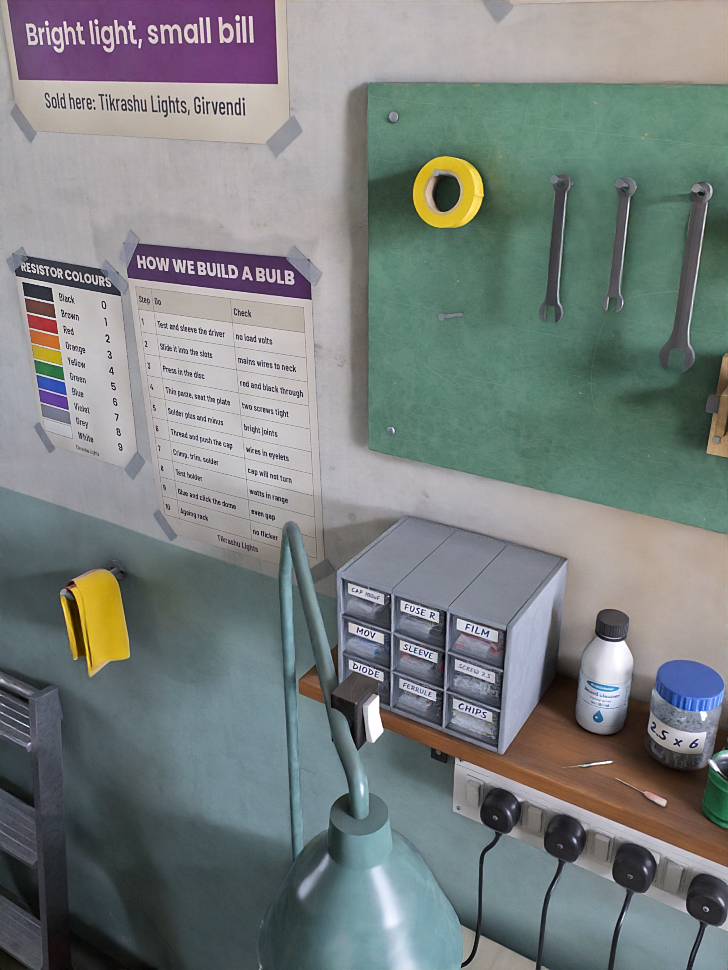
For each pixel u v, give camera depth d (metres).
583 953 1.144
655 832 0.812
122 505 1.308
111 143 1.069
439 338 0.916
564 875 1.112
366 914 0.631
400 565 0.923
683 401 0.808
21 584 1.533
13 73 1.111
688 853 0.947
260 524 1.170
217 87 0.961
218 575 1.252
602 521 0.907
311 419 1.060
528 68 0.785
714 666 0.900
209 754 1.421
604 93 0.749
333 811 0.649
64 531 1.409
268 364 1.063
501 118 0.802
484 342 0.891
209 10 0.932
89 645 1.322
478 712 0.882
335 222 0.945
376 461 1.032
